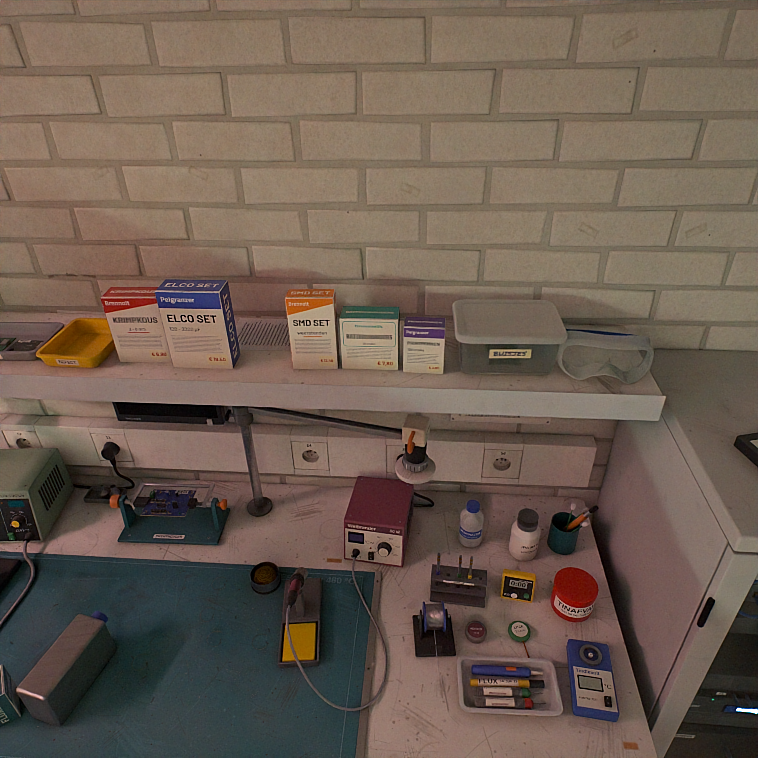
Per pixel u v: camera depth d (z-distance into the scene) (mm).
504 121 988
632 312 1155
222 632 1144
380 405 1015
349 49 947
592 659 1056
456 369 1045
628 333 1141
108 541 1344
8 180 1119
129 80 1001
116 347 1070
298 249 1142
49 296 1250
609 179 1025
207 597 1211
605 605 1181
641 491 1139
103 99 1024
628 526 1204
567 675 1063
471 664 1076
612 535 1303
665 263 1096
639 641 1127
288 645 1102
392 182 1056
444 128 1000
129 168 1085
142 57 981
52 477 1382
